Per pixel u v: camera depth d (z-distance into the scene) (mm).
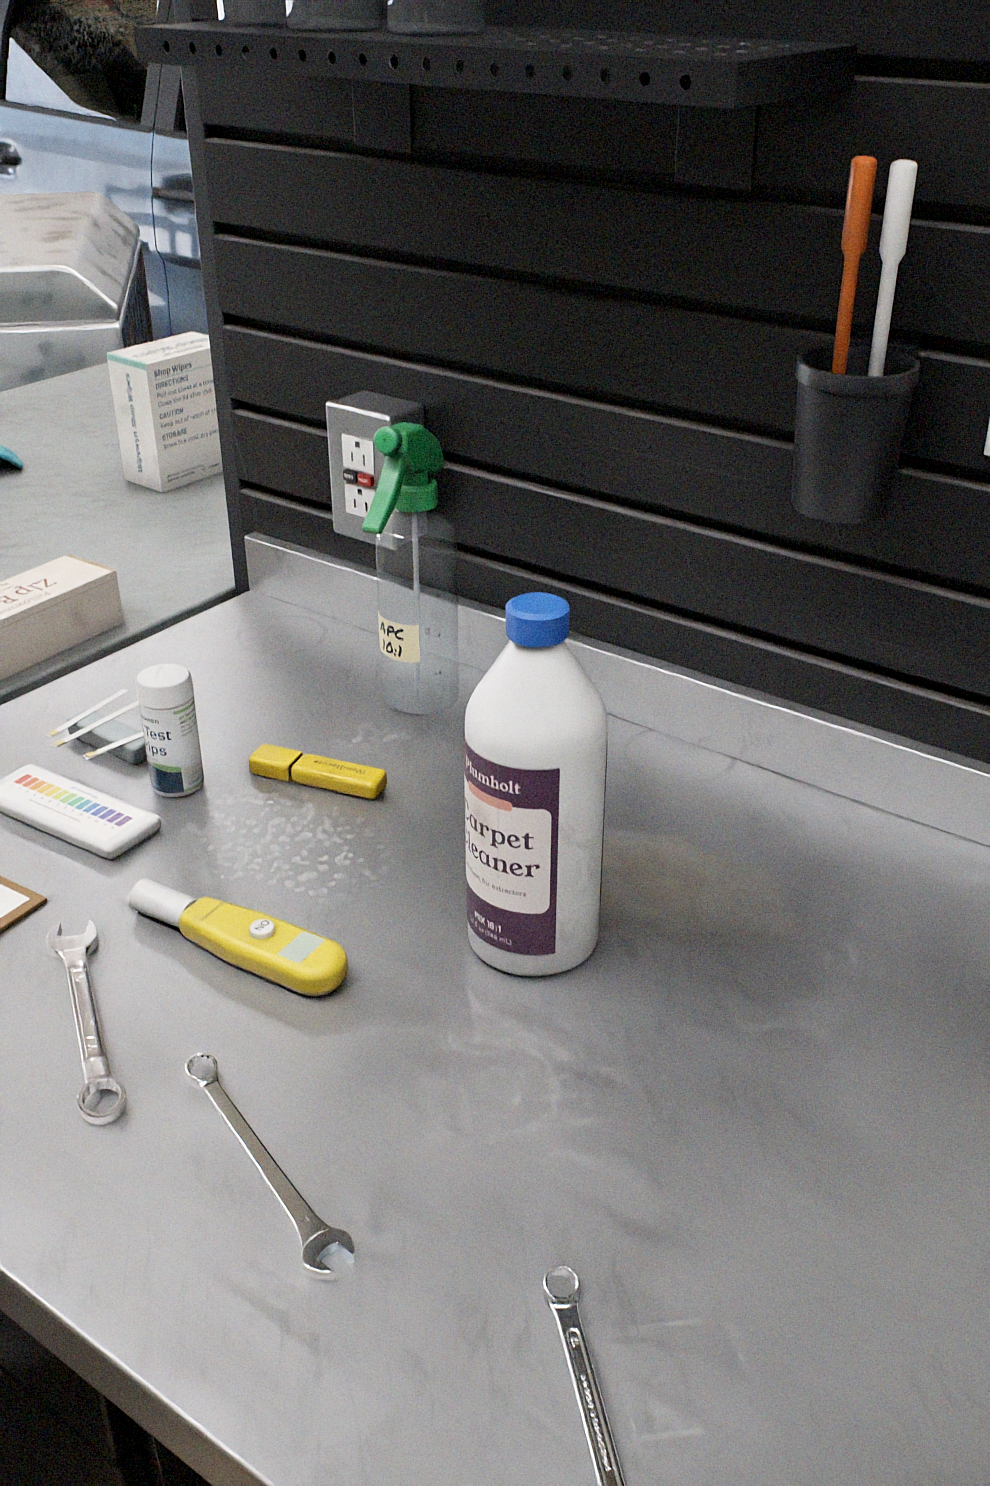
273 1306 643
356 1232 679
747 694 1037
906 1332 631
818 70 780
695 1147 726
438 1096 758
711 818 992
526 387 1065
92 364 2295
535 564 1125
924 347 876
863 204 804
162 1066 777
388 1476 573
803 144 856
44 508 1570
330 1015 814
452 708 1131
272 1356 620
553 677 759
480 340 1065
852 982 839
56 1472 878
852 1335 630
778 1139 731
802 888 920
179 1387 607
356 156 1065
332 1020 810
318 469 1229
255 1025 806
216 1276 657
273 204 1134
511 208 1000
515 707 759
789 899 910
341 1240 667
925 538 914
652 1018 812
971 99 788
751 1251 670
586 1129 737
